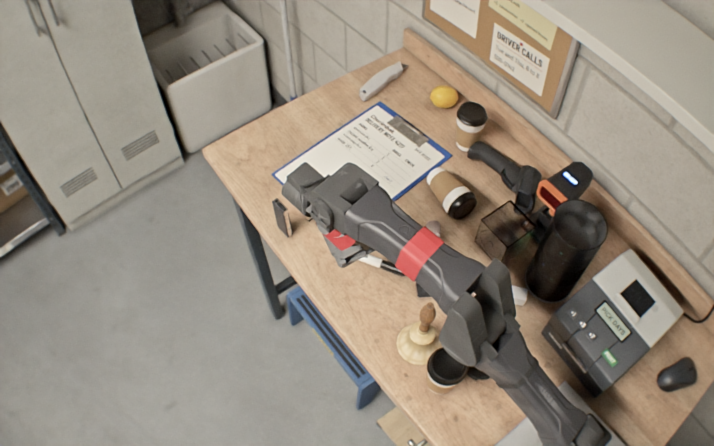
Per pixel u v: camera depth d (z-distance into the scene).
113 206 2.241
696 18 0.694
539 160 1.209
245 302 1.996
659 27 0.685
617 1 0.716
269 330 1.934
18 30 1.394
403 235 0.688
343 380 1.829
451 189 1.089
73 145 1.864
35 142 1.727
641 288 0.875
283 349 1.893
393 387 0.924
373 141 1.233
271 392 1.801
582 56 0.963
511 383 0.695
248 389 1.805
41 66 1.549
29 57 1.491
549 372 0.931
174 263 2.086
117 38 1.696
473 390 0.917
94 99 1.800
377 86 1.315
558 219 0.948
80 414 1.708
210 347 1.891
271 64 2.371
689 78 0.621
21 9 1.353
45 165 1.825
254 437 1.705
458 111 1.151
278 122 1.275
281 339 1.915
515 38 1.067
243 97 2.371
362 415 1.757
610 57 0.650
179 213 2.220
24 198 2.096
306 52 2.003
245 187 1.169
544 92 1.083
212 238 2.152
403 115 1.286
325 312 1.007
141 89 1.919
